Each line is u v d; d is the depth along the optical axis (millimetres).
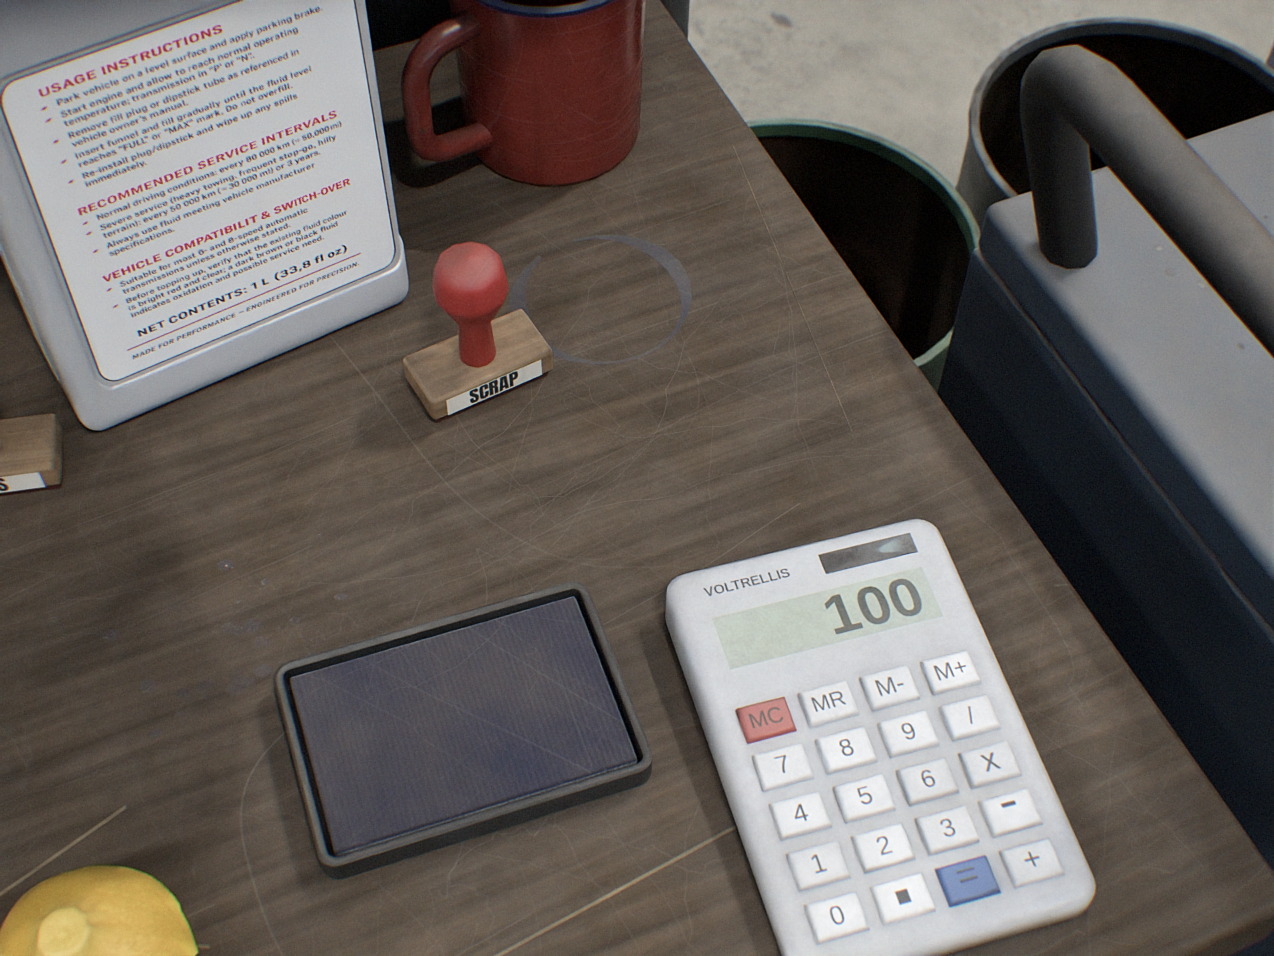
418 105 655
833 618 569
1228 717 707
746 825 530
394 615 589
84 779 551
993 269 772
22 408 640
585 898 530
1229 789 726
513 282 682
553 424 640
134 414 632
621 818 546
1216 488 665
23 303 616
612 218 704
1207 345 707
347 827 530
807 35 2148
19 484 609
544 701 557
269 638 583
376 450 631
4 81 501
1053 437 767
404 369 641
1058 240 715
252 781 552
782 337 667
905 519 616
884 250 1440
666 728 565
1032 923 519
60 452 617
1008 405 797
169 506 615
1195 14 2183
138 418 638
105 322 592
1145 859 540
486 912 527
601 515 615
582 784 537
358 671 562
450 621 572
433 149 676
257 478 623
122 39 513
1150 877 537
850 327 670
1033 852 524
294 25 544
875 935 511
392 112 739
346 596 594
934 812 533
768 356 661
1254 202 757
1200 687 720
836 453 634
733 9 2175
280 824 543
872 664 561
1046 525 801
